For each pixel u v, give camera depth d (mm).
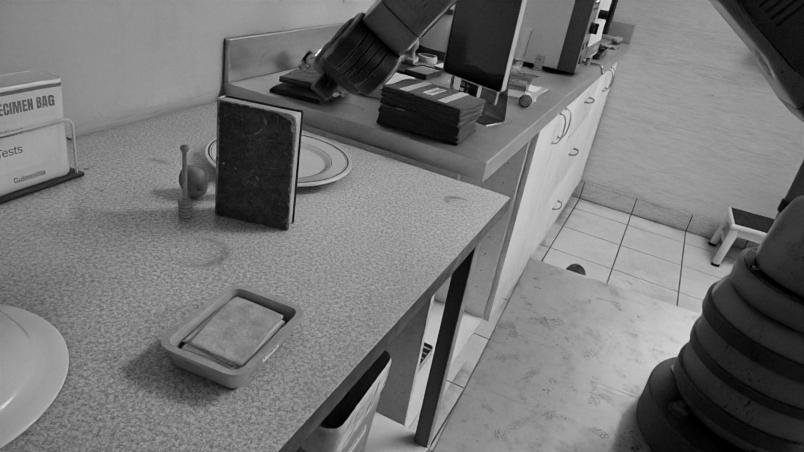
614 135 3367
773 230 591
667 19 3058
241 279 766
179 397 576
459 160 1204
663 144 3271
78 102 1072
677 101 3168
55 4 975
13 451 496
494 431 647
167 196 936
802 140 2984
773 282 571
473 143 1275
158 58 1203
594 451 644
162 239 822
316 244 875
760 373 566
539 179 2079
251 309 677
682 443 618
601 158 3441
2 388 522
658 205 3385
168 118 1241
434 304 2106
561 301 906
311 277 795
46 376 564
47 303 667
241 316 663
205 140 1165
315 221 938
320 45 1686
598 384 745
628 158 3377
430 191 1113
